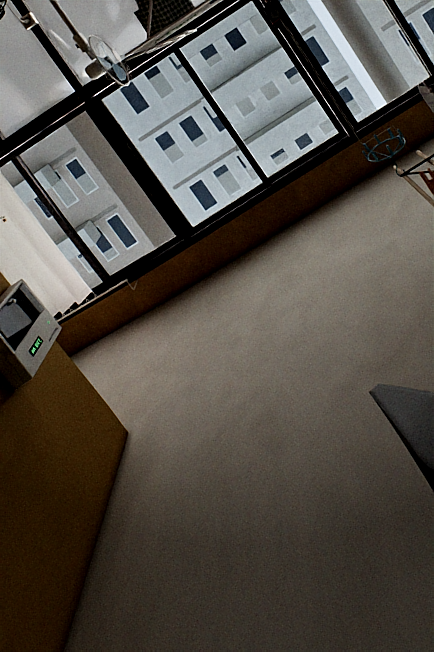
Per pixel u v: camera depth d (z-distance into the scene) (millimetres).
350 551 1272
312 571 1299
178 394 2144
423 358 1550
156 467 1839
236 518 1491
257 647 1309
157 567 1577
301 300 2280
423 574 1186
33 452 1698
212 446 1748
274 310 2336
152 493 1762
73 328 3185
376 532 1261
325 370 1764
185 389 2150
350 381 1644
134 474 1887
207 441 1783
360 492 1328
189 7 2592
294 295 2354
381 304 1921
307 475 1442
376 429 1427
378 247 2301
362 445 1413
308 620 1265
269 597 1333
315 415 1598
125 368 2638
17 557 1594
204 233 3103
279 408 1720
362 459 1382
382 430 1414
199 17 2915
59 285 3058
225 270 3061
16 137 3000
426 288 1847
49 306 3063
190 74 2981
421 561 1196
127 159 3036
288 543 1362
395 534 1240
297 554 1336
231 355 2196
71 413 1895
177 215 3096
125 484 1881
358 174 3061
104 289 3159
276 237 3055
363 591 1227
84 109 3038
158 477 1795
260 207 3084
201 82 2988
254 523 1447
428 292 1820
